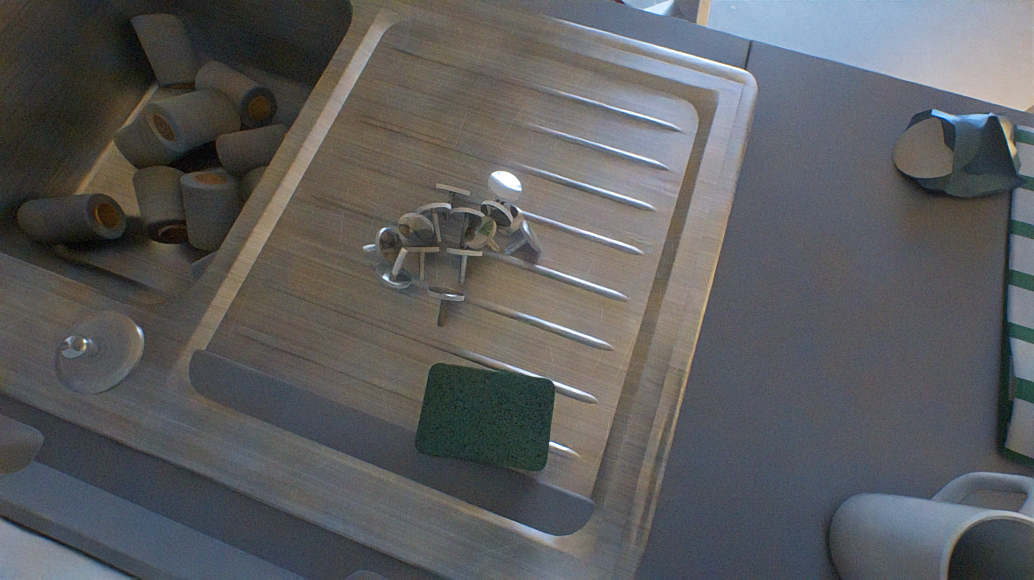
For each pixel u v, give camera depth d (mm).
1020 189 398
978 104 427
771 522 326
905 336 364
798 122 423
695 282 374
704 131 420
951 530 240
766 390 353
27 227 526
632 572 313
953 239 388
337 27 520
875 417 346
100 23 564
